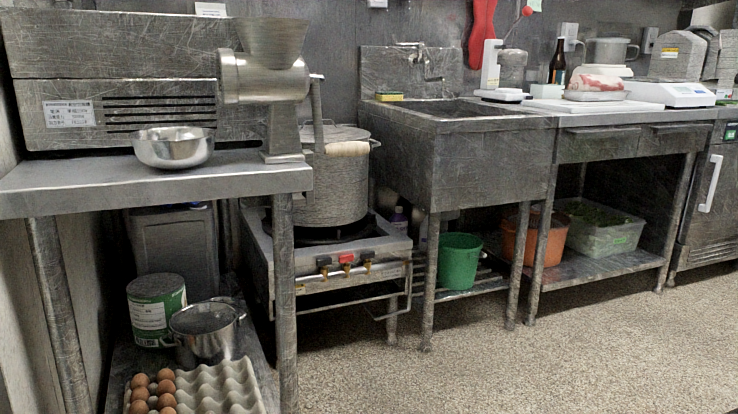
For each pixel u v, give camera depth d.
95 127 0.797
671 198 2.037
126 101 0.804
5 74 0.770
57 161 0.780
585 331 1.778
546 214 1.663
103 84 0.784
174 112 0.838
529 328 1.789
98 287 1.406
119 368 1.256
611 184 2.307
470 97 2.045
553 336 1.742
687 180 1.912
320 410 1.360
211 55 0.835
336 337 1.707
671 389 1.478
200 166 0.768
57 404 0.854
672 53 2.128
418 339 1.706
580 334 1.758
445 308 1.916
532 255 1.883
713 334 1.777
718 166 1.875
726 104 1.898
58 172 0.714
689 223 1.981
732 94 1.975
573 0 2.096
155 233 1.394
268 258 1.375
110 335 1.518
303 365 1.552
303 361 1.572
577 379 1.514
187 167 0.738
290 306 0.862
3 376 0.629
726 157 1.937
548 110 1.636
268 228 1.570
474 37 1.943
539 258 1.716
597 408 1.392
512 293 1.724
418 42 1.797
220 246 1.828
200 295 1.504
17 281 0.717
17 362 0.680
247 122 0.893
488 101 1.863
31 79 0.745
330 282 1.461
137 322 1.313
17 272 0.722
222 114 0.871
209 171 0.738
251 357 1.312
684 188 1.922
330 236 1.624
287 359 0.893
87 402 0.775
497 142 1.454
